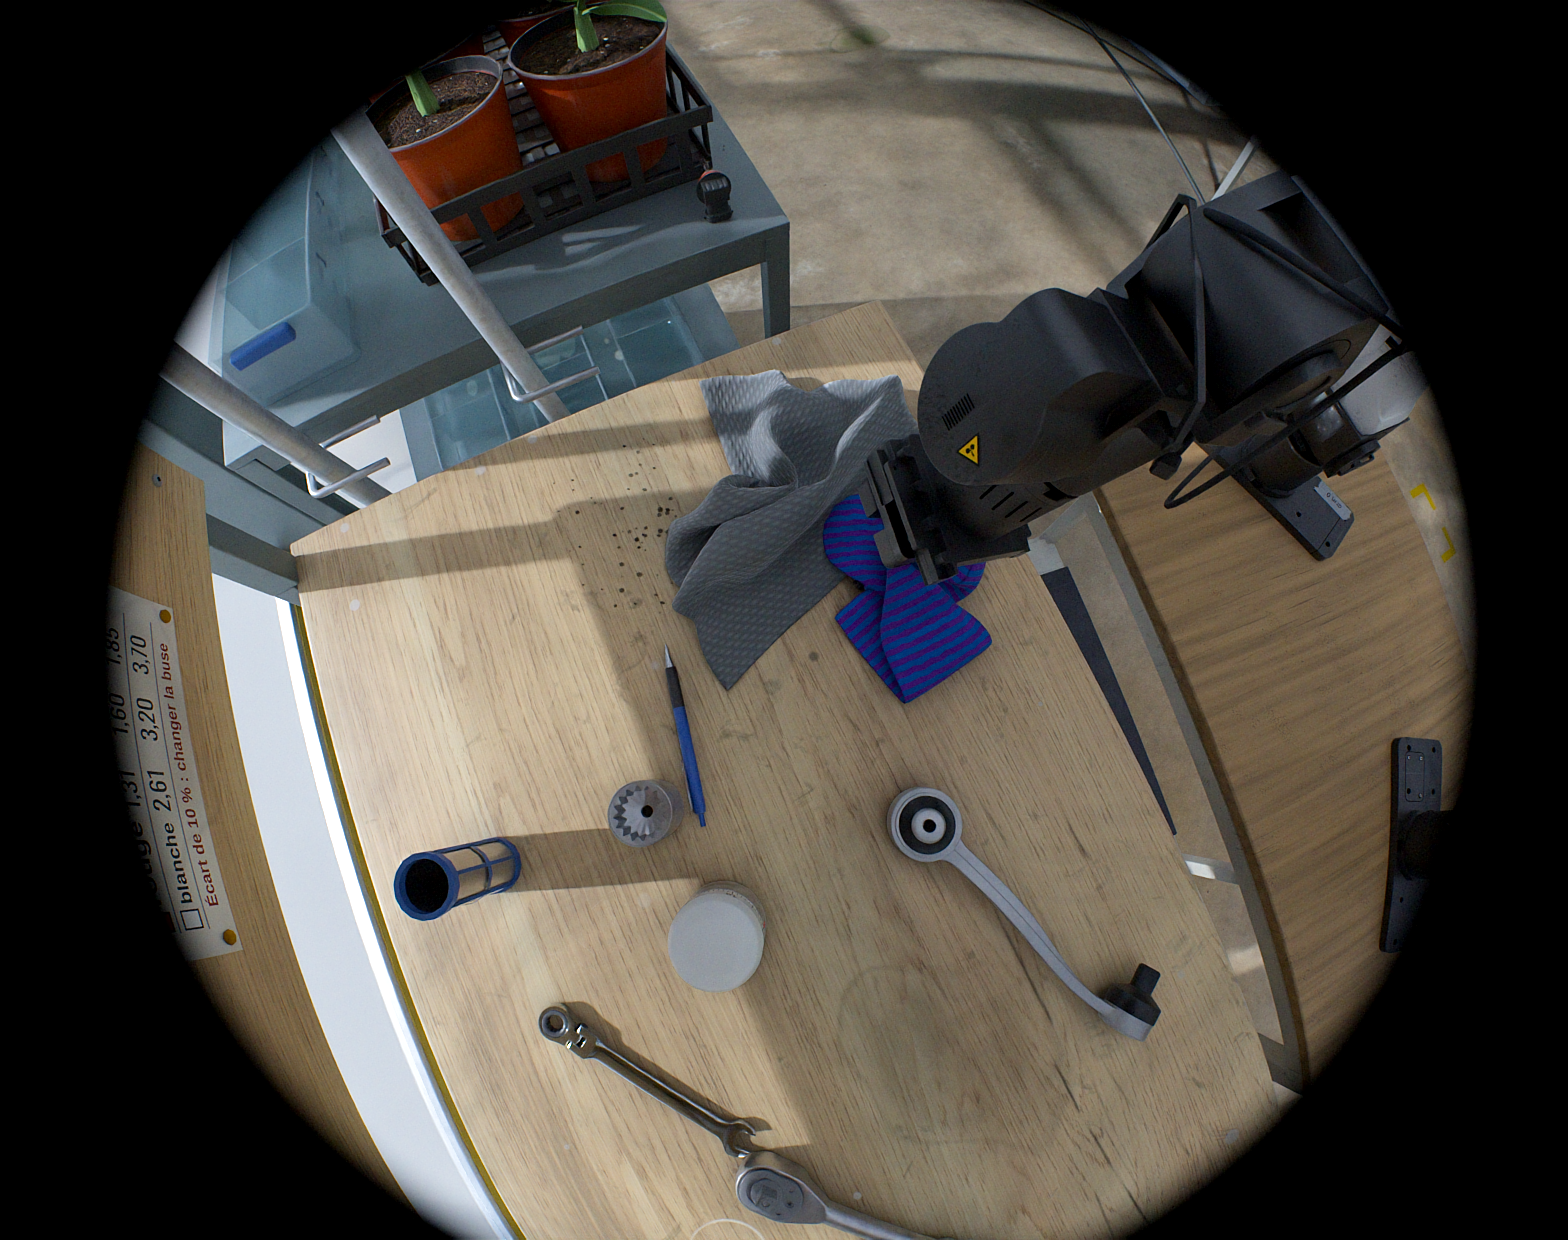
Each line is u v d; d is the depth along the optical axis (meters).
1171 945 0.418
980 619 0.472
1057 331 0.182
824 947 0.421
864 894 0.429
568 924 0.424
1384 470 0.530
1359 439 0.373
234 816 0.305
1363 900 0.441
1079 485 0.266
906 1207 0.379
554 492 0.497
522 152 0.533
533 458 0.504
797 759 0.449
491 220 0.494
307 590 0.479
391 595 0.478
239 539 0.418
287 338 0.413
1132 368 0.191
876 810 0.441
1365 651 0.489
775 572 0.478
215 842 0.283
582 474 0.500
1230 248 0.182
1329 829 0.455
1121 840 0.435
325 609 0.476
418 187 0.434
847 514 0.482
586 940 0.421
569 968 0.417
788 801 0.443
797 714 0.457
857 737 0.453
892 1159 0.387
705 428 0.509
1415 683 0.482
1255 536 0.512
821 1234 0.375
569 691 0.461
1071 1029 0.406
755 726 0.455
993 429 0.206
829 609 0.474
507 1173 0.382
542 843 0.436
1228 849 0.489
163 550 0.314
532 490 0.497
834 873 0.432
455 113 0.409
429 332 0.488
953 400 0.218
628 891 0.429
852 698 0.459
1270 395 0.191
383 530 0.491
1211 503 0.519
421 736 0.453
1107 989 0.412
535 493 0.497
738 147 0.533
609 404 0.515
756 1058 0.404
